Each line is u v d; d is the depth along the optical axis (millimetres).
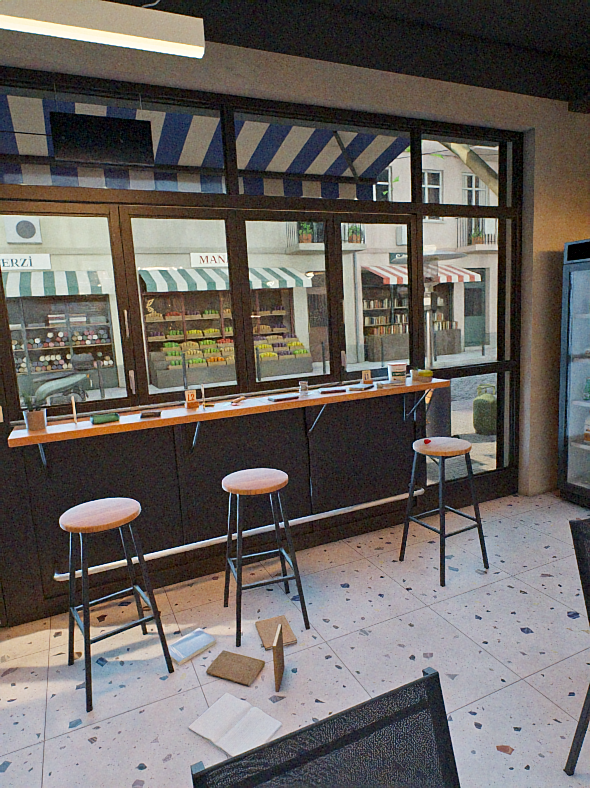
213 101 2725
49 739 1895
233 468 3051
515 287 3804
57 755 1822
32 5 1497
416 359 3496
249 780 796
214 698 2053
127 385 2732
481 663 2165
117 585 2830
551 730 1807
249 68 2685
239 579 2361
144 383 2758
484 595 2669
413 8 2908
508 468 4020
